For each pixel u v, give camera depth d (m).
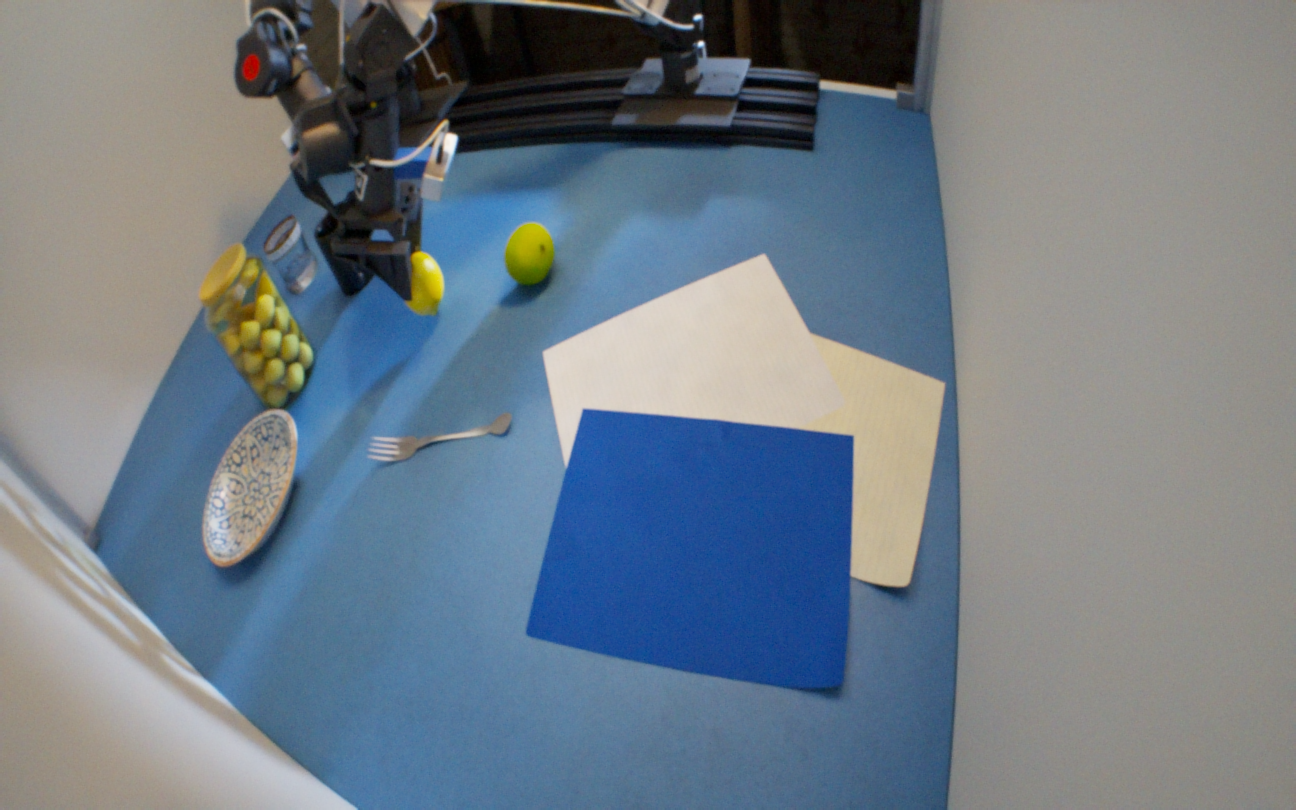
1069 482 0.259
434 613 0.523
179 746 0.218
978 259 0.492
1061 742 0.223
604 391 0.618
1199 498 0.139
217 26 0.774
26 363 0.488
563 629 0.500
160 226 0.765
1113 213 0.212
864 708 0.436
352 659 0.508
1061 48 0.263
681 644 0.481
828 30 1.873
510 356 0.664
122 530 0.657
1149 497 0.175
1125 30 0.180
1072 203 0.264
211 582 0.577
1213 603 0.124
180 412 0.762
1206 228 0.135
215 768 0.238
